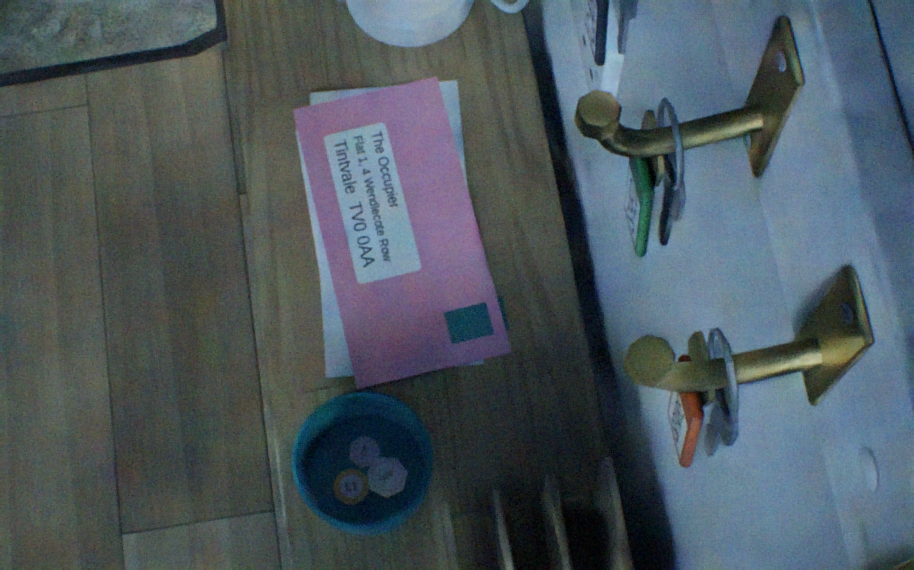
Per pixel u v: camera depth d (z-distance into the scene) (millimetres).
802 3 372
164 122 1917
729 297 588
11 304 1835
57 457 1767
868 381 365
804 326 406
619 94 780
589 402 956
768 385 544
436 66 1042
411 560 924
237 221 1867
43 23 1963
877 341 353
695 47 580
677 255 685
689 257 657
